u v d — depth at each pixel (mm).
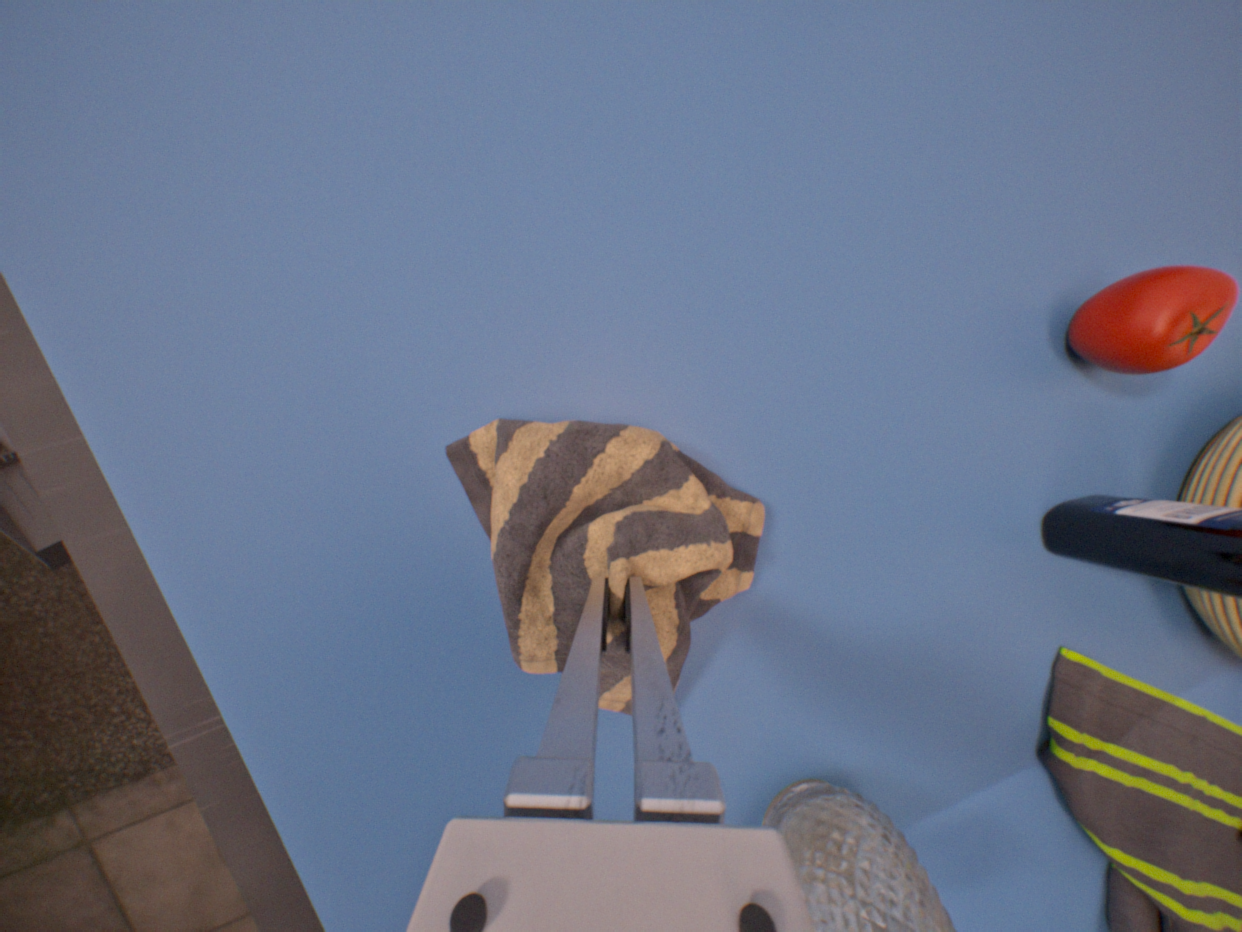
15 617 830
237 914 927
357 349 220
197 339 209
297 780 229
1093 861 318
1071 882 316
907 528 277
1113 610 307
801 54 246
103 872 882
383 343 221
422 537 231
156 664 218
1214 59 290
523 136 226
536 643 223
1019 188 273
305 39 208
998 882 306
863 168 256
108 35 196
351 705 230
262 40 205
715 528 212
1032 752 304
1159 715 315
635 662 142
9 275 196
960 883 301
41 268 197
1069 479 294
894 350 267
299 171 211
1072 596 301
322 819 232
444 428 229
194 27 201
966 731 294
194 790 224
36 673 841
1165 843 293
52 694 848
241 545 217
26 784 850
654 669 139
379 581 229
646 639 154
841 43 249
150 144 201
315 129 211
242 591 219
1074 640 303
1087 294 286
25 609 832
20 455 203
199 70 202
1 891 856
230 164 206
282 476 218
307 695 227
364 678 231
